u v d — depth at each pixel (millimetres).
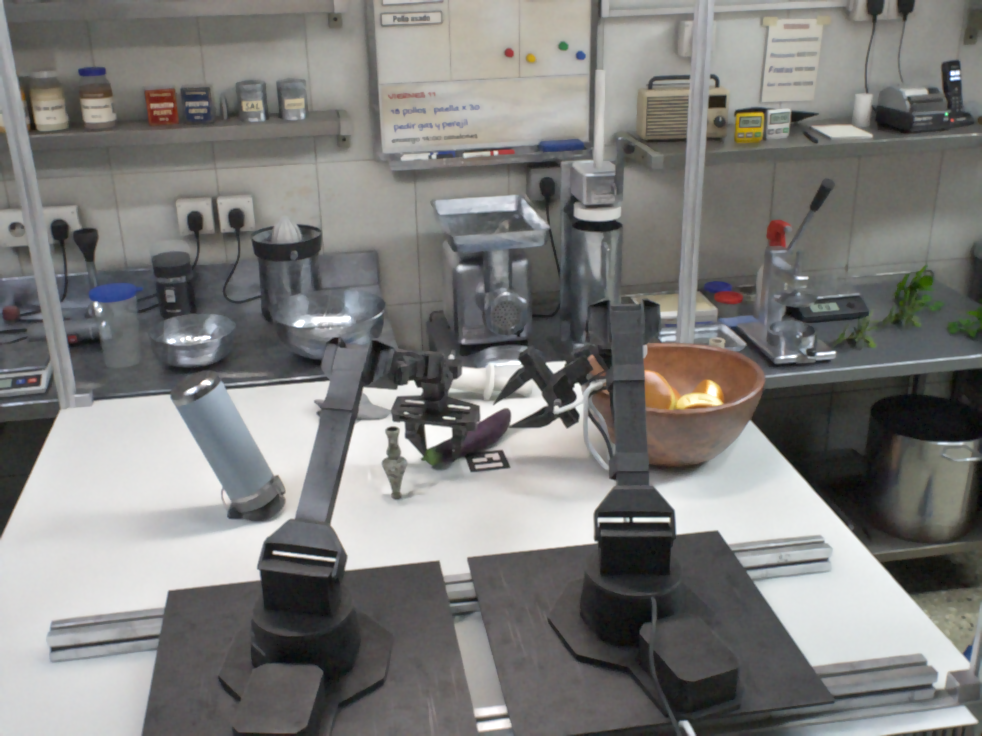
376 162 2784
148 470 1922
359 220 2834
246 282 2819
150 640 1450
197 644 1391
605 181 2500
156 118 2548
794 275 2606
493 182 2860
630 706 1267
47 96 2477
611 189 2510
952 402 3016
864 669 1332
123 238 2743
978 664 1336
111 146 2508
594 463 1911
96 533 1732
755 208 3026
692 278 2282
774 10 2821
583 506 1776
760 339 2697
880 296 3054
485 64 2721
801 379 2584
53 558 1668
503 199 2815
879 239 3135
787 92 2908
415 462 1928
